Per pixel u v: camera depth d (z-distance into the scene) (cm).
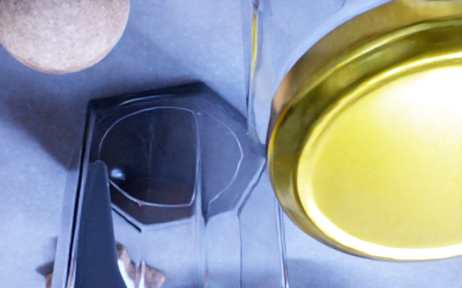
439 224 15.8
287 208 15.5
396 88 13.2
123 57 26.6
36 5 20.6
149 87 27.6
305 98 13.5
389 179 14.8
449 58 12.7
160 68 27.0
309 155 14.3
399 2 12.9
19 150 29.7
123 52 26.4
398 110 13.5
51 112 28.3
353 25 13.2
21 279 35.7
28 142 29.4
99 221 14.0
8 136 29.1
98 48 21.8
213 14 25.4
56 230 33.2
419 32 12.5
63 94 27.7
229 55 26.6
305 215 15.4
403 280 36.3
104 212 14.2
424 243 16.2
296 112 13.7
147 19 25.5
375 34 12.8
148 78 27.3
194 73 27.2
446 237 16.1
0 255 34.4
